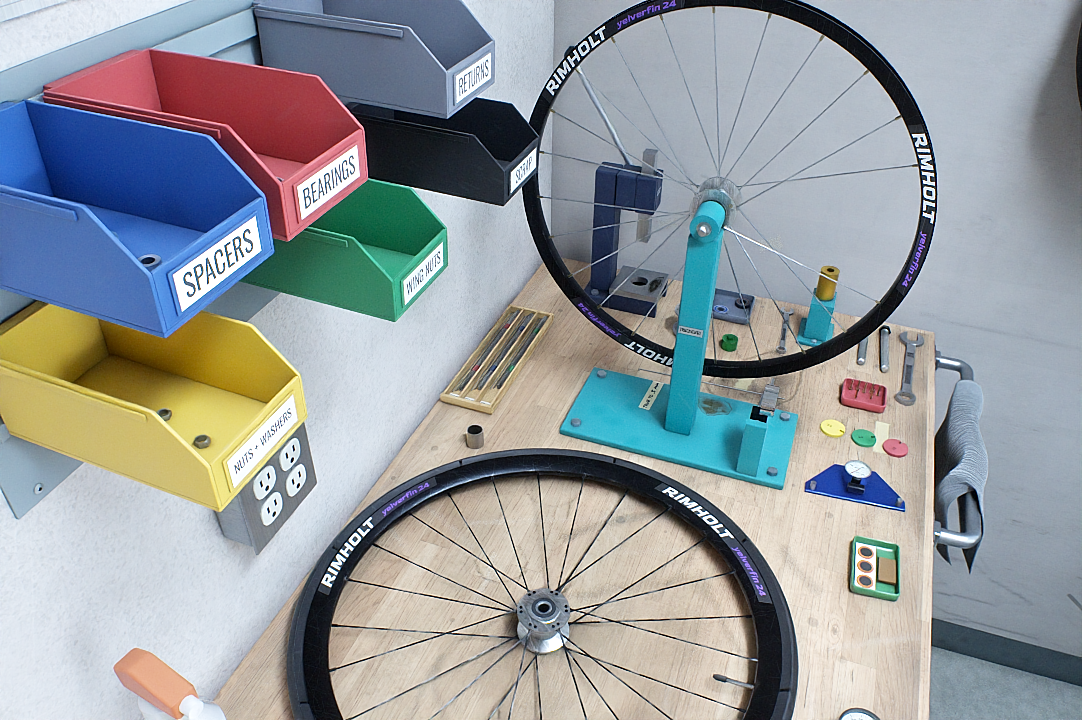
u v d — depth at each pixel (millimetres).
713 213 1071
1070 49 1237
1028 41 1252
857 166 1456
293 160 648
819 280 1449
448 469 1185
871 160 1442
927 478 1227
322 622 975
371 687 947
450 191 925
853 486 1192
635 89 1521
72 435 566
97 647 752
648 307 1548
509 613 980
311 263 727
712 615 1032
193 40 687
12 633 655
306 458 942
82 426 554
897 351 1484
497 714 923
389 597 1048
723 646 996
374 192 789
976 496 1214
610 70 1517
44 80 573
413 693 942
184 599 862
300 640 956
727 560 1066
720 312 1554
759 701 900
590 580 1074
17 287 492
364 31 716
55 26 575
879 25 1317
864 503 1184
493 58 798
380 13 814
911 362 1448
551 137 1630
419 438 1286
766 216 1569
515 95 1411
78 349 640
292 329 945
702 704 935
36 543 661
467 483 1172
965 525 1182
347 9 824
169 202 551
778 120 1461
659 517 1162
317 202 575
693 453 1249
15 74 551
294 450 910
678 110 1514
